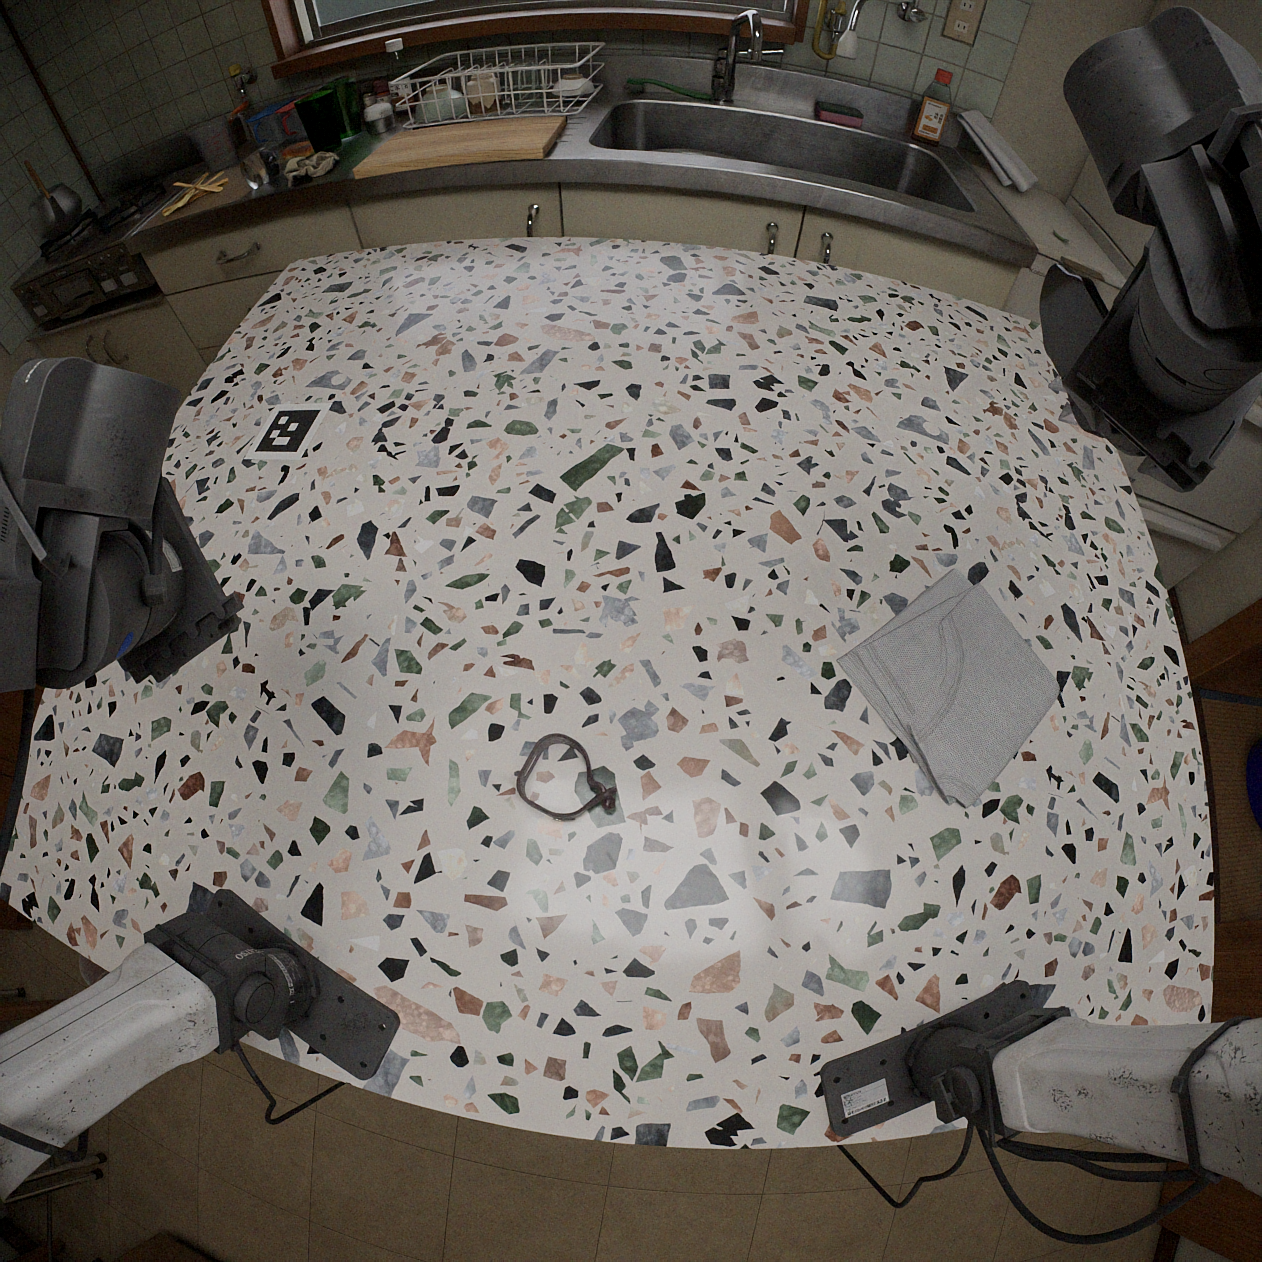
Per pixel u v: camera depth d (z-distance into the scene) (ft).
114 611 0.522
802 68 2.932
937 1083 0.899
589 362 2.136
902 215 2.465
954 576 1.739
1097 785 1.460
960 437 2.033
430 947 1.300
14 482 0.377
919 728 1.517
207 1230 2.225
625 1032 1.225
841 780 1.493
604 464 1.915
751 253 2.543
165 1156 2.473
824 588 1.732
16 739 3.191
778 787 1.487
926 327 2.345
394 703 1.568
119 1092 0.529
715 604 1.704
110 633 0.516
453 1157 2.831
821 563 1.768
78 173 3.165
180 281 3.197
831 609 1.703
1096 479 1.995
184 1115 2.683
